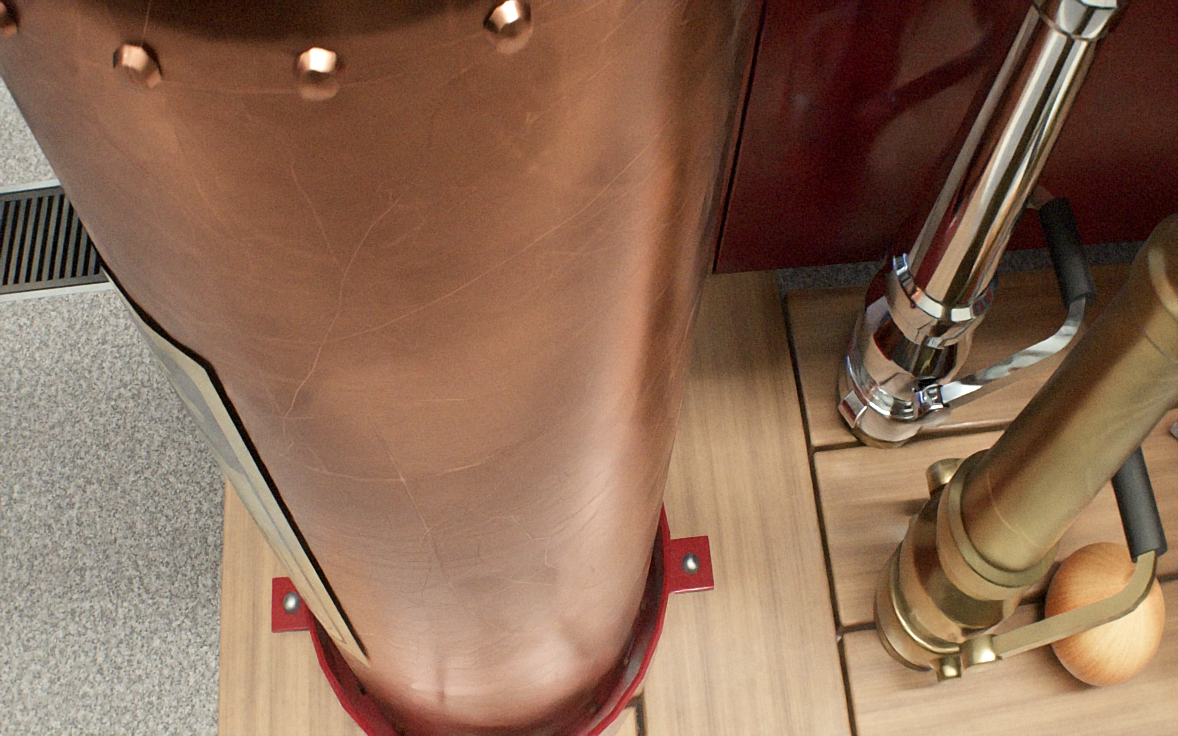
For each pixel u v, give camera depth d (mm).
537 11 149
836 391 663
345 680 587
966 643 521
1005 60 418
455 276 191
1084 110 591
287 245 177
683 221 234
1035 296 697
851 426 628
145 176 169
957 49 542
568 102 168
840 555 625
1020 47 406
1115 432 372
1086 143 617
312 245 177
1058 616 499
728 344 679
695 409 661
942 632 533
